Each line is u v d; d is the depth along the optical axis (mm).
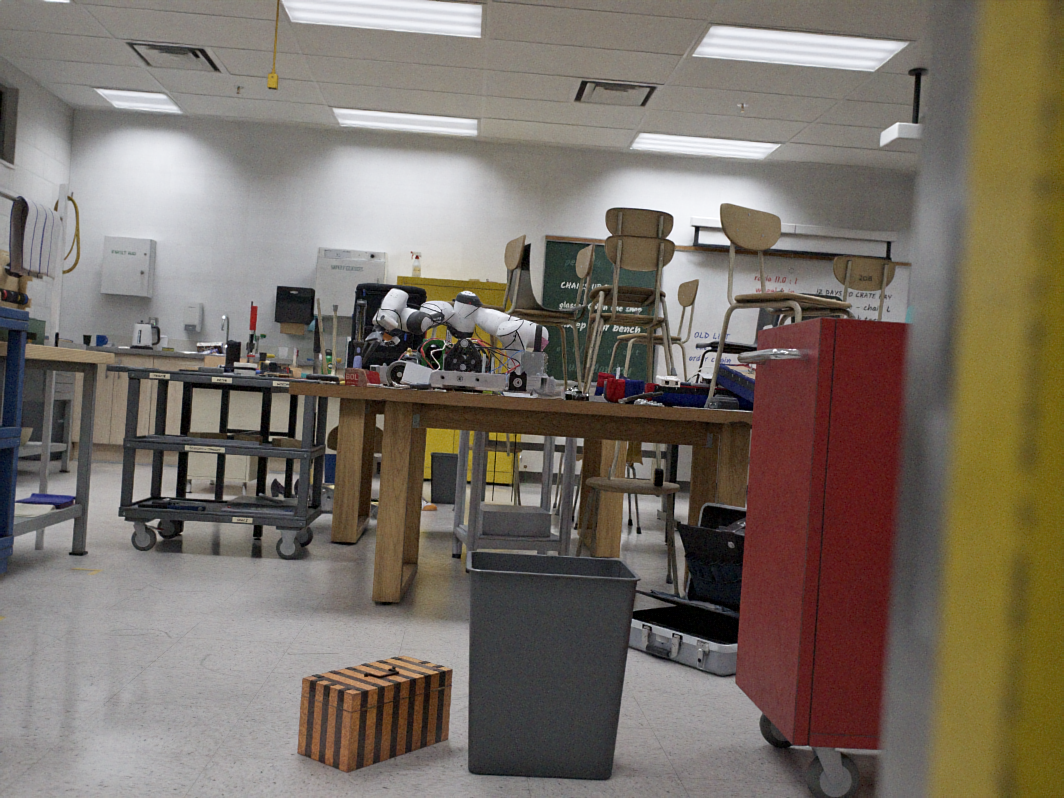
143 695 2380
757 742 2336
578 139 8700
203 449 4261
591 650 2018
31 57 7408
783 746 2302
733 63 6541
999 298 190
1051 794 178
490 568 2230
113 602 3310
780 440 2126
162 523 4628
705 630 3330
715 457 4083
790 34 5970
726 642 3267
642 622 3108
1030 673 178
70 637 2847
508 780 2004
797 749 2305
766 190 9097
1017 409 181
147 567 3941
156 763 1971
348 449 4817
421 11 5995
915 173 9101
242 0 6016
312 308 8757
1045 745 178
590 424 3819
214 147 8833
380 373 3773
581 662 2018
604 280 9005
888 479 1938
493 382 3740
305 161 8875
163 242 8810
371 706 2025
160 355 8198
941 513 219
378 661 2233
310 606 3445
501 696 2014
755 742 2335
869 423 1936
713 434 4083
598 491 4351
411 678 2117
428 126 8594
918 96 6422
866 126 7748
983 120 201
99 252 8781
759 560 2217
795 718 1929
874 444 1937
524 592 2005
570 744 2026
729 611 3174
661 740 2305
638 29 6056
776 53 6300
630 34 6147
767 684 2105
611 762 2040
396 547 3534
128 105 8561
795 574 1977
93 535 4611
